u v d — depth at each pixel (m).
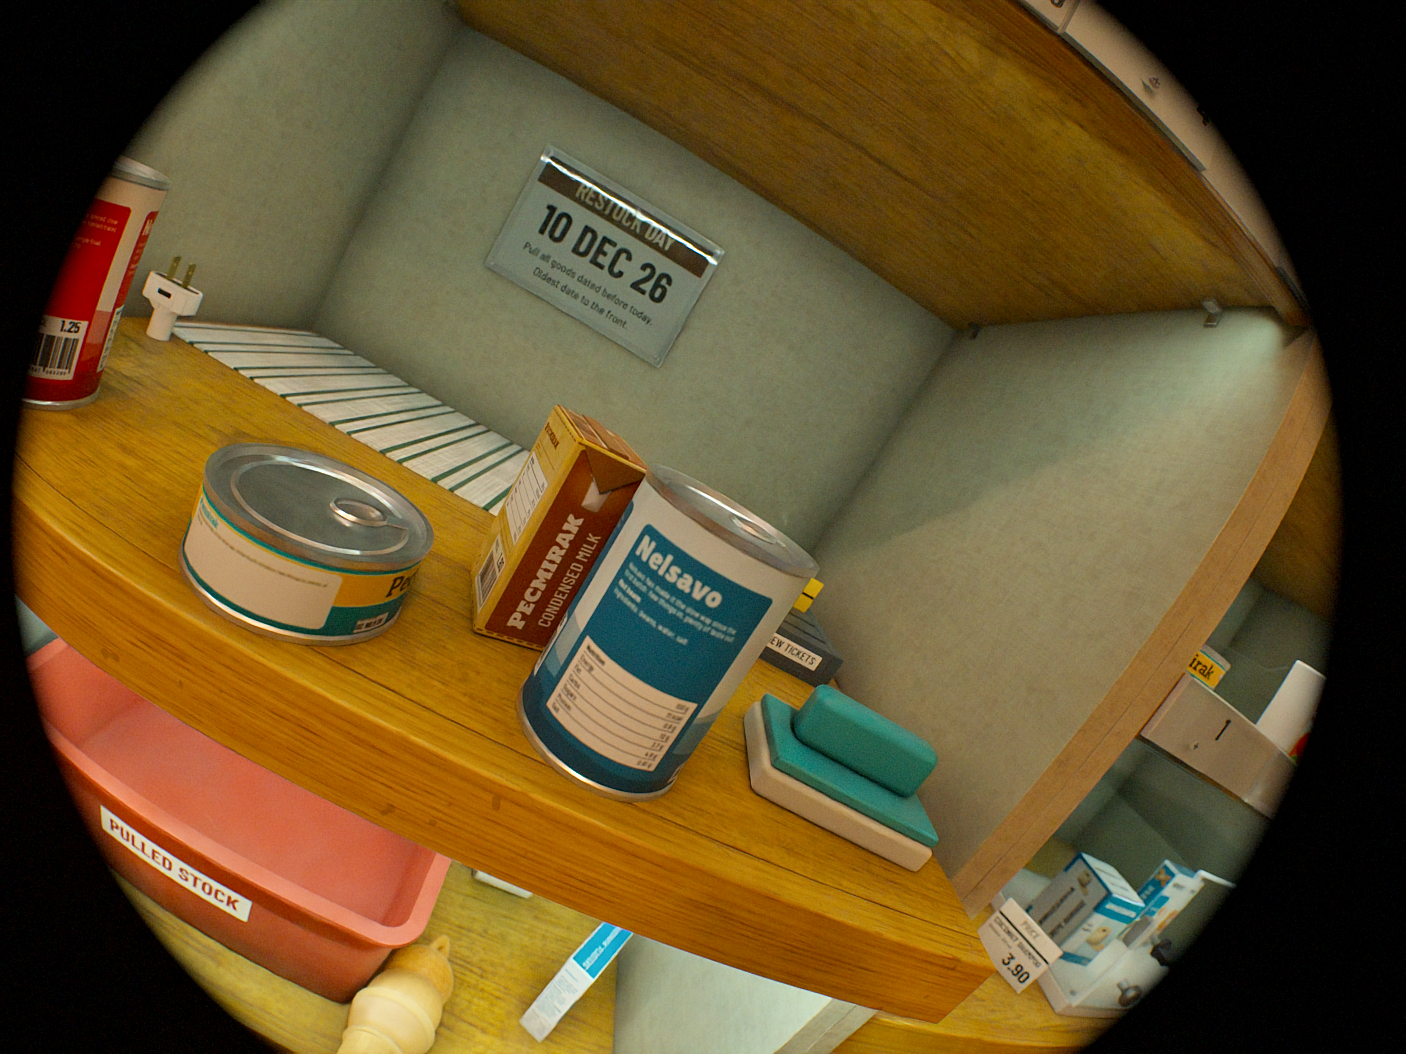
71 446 0.199
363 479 0.252
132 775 0.433
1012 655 0.325
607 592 0.205
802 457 0.638
